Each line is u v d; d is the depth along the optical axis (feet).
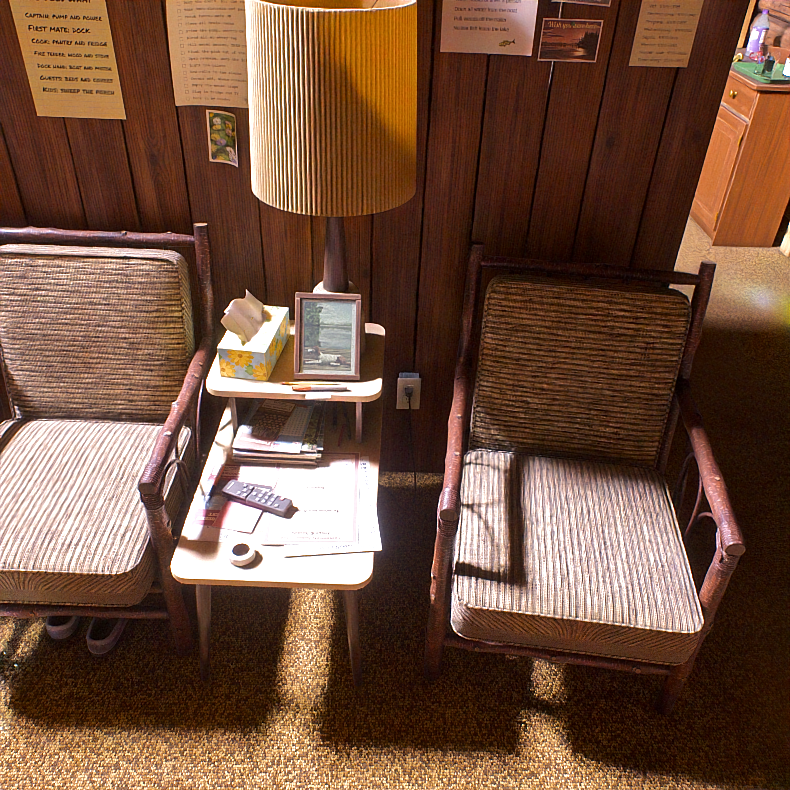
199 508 5.665
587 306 5.957
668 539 5.628
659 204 6.444
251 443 6.074
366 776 5.447
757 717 5.950
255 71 4.914
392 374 7.464
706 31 5.648
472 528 5.647
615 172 6.274
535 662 6.287
